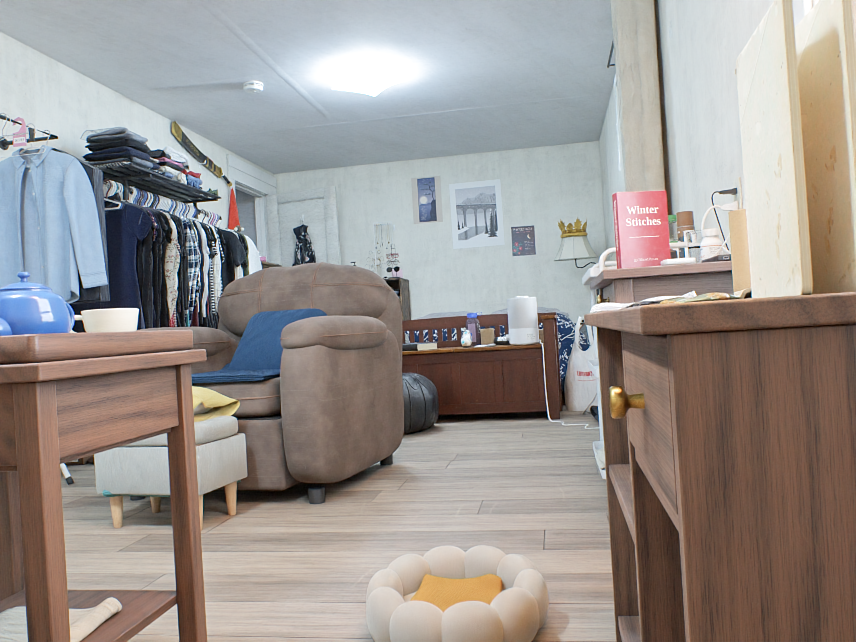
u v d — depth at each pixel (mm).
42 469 868
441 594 1431
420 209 7148
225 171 6284
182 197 5087
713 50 2211
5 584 1266
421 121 5848
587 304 6870
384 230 7214
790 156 496
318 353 2471
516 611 1271
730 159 2097
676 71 2821
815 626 466
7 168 3463
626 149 3162
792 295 512
